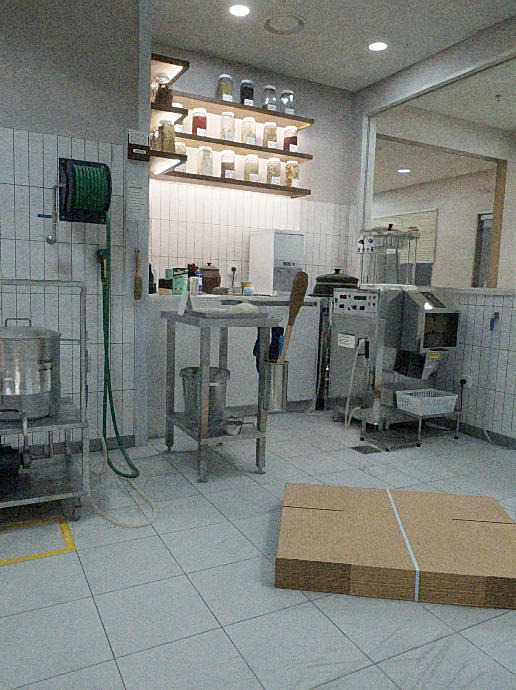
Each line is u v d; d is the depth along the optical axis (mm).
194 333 3302
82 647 1388
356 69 4089
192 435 2628
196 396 2838
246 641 1433
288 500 2127
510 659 1399
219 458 2923
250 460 2908
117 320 2947
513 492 2573
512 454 3180
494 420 3398
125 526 2078
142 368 3036
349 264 4690
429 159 6818
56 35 2642
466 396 3590
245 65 4071
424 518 2003
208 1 3176
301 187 4424
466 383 3558
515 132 5444
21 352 2016
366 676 1320
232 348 3721
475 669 1357
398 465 2910
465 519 2007
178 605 1583
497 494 2541
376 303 3409
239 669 1329
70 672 1299
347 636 1470
